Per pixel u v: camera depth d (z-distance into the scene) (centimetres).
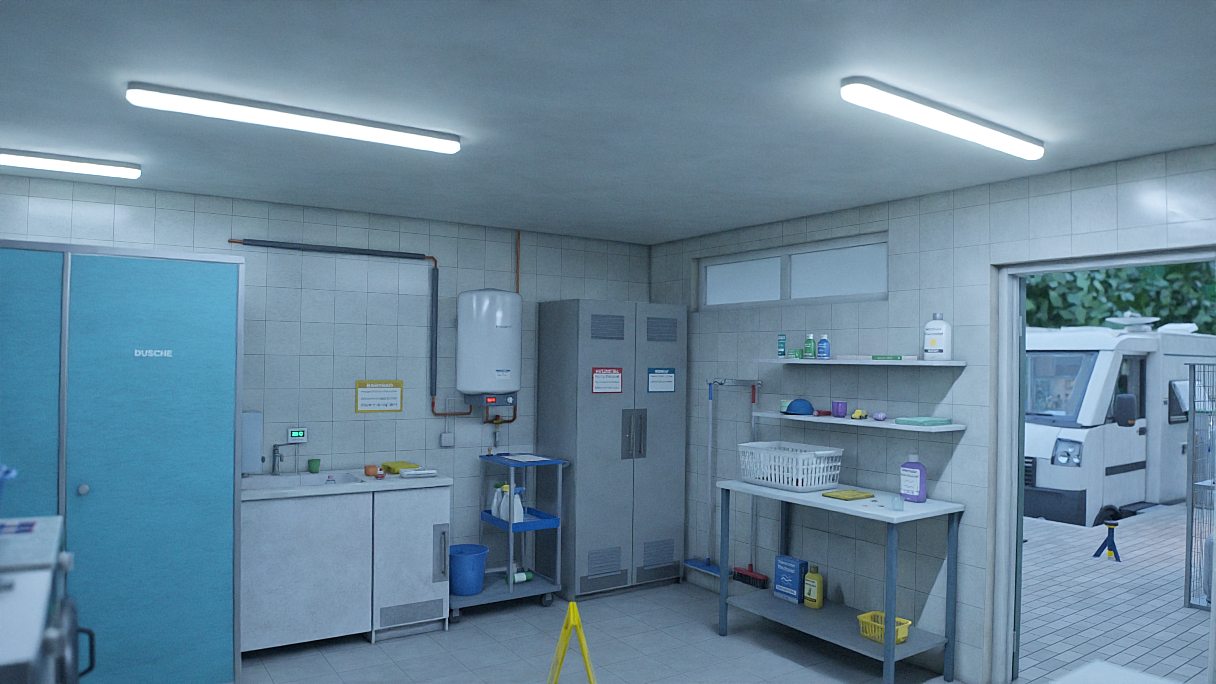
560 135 313.5
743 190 409.6
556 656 317.6
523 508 539.0
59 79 246.8
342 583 418.2
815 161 347.0
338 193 429.5
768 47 220.9
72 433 303.1
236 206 444.1
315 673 385.1
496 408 536.6
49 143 324.1
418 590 442.3
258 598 394.0
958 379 392.0
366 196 437.3
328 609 413.8
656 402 544.8
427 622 450.4
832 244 470.6
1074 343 887.9
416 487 440.2
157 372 320.8
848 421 412.2
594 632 455.8
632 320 533.8
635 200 440.4
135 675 314.1
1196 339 951.6
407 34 214.9
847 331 451.3
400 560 436.6
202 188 417.0
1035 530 742.5
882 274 443.7
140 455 316.9
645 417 539.4
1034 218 360.6
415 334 504.6
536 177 387.4
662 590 542.4
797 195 419.2
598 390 517.5
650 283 610.2
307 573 408.0
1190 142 297.7
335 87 258.2
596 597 522.2
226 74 245.2
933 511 371.4
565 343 523.3
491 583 507.6
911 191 402.7
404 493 438.3
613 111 281.9
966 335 388.9
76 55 226.7
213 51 226.0
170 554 322.7
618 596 527.1
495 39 218.3
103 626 307.9
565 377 522.3
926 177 371.4
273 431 455.1
